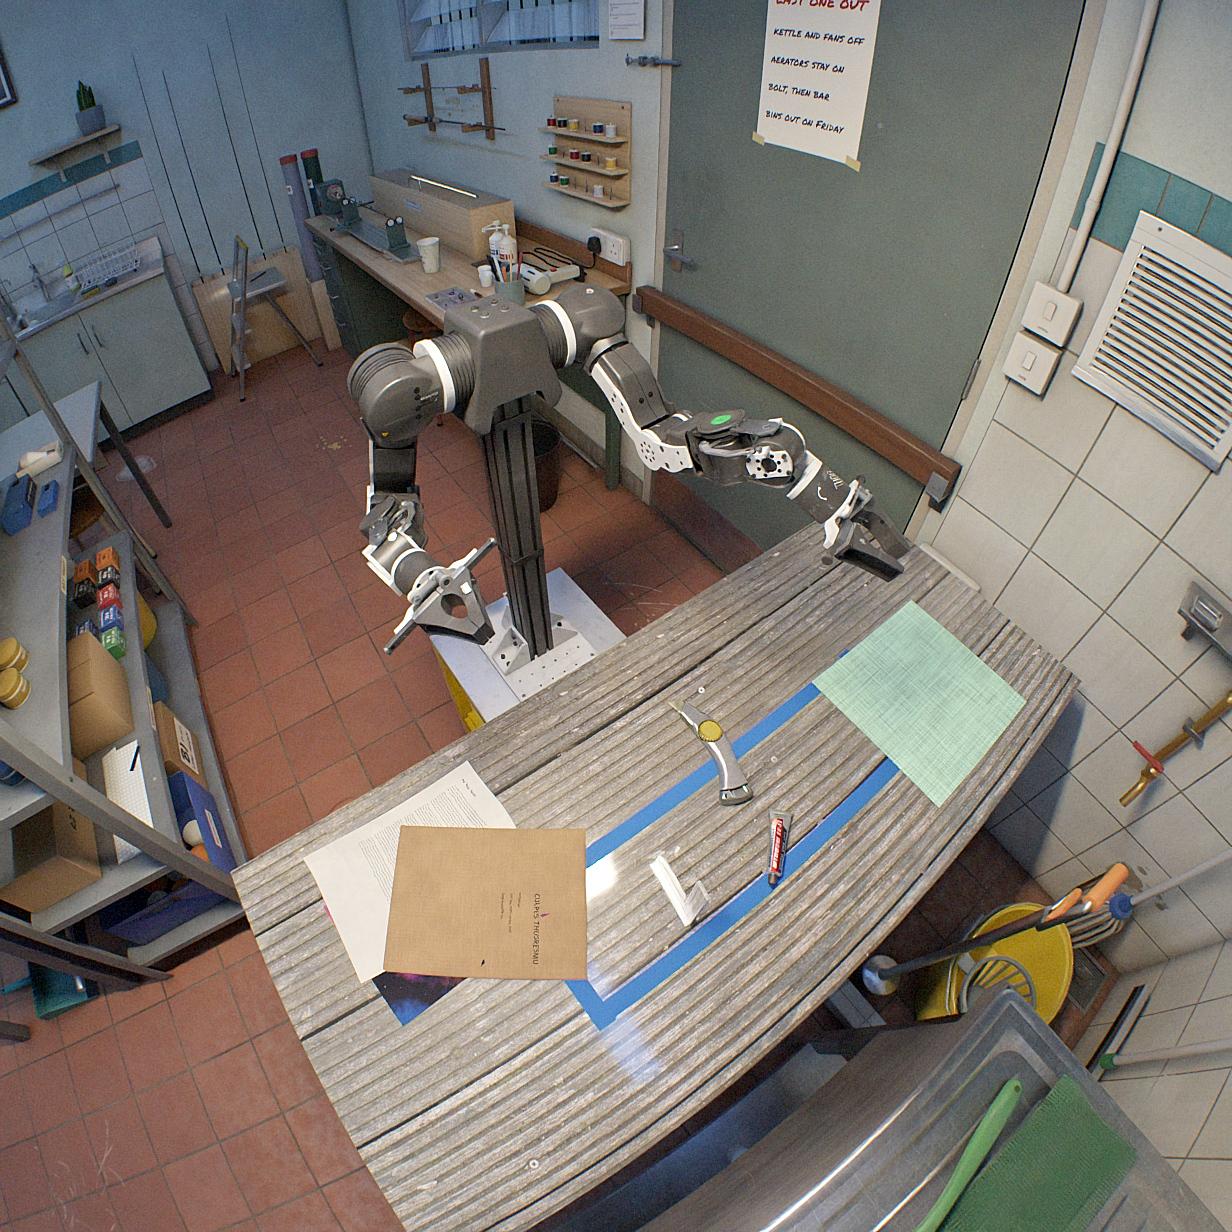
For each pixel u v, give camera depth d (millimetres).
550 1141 585
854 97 883
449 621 641
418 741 1717
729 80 1075
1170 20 388
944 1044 503
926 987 1171
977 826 820
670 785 895
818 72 905
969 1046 474
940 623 1077
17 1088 962
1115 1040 848
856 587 1138
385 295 2763
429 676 1860
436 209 1986
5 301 2172
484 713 1239
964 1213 365
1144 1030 868
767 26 917
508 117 1793
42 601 962
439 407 758
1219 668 767
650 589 2070
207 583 2138
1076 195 666
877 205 988
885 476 1325
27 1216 743
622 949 743
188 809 1402
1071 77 560
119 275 2432
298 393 3027
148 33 1831
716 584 1148
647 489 2289
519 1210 528
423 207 2072
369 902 781
